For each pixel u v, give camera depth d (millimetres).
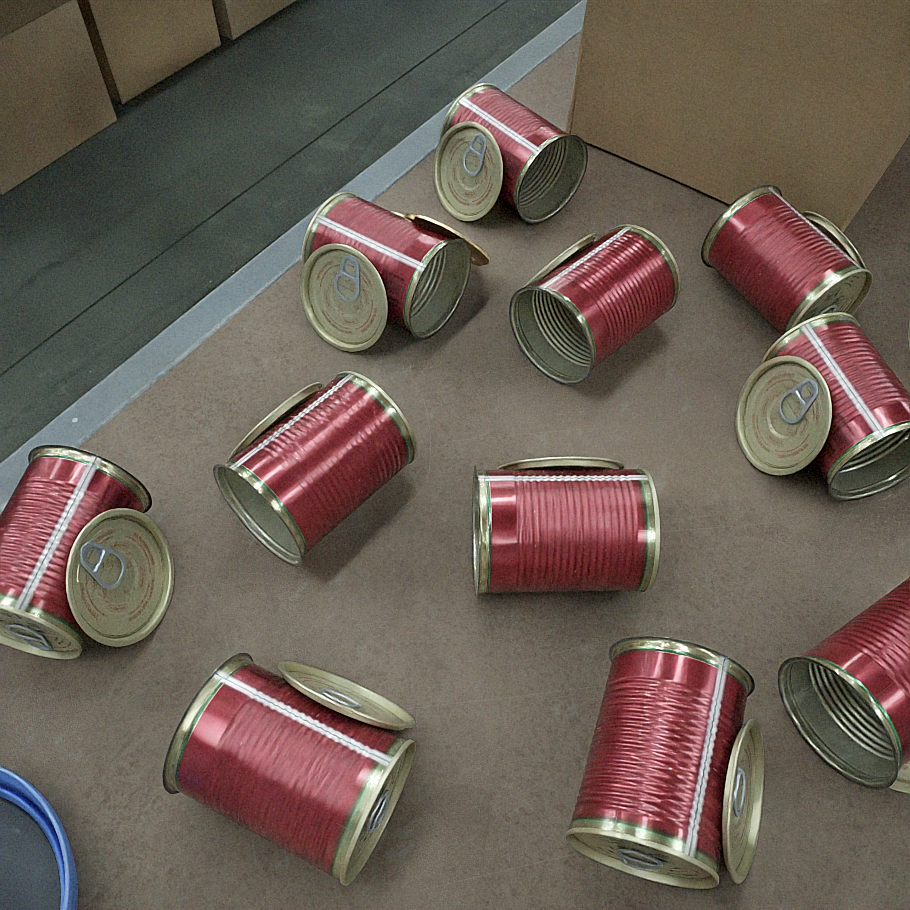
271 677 512
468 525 651
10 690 574
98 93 2325
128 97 2468
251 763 468
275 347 751
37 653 587
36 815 517
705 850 453
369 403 611
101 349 1928
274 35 2682
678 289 725
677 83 801
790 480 677
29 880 504
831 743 553
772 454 671
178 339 757
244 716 480
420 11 2771
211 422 704
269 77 2547
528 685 581
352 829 453
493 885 510
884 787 502
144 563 600
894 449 671
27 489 567
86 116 2328
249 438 614
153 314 1990
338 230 720
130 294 2027
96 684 577
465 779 545
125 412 709
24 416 1818
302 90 2509
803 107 742
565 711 571
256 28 2706
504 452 690
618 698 506
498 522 556
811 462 687
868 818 532
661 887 510
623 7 782
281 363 741
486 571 562
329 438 593
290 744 472
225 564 630
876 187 887
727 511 660
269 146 2354
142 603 595
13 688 575
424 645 596
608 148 903
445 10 2776
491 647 596
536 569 563
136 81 2463
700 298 791
